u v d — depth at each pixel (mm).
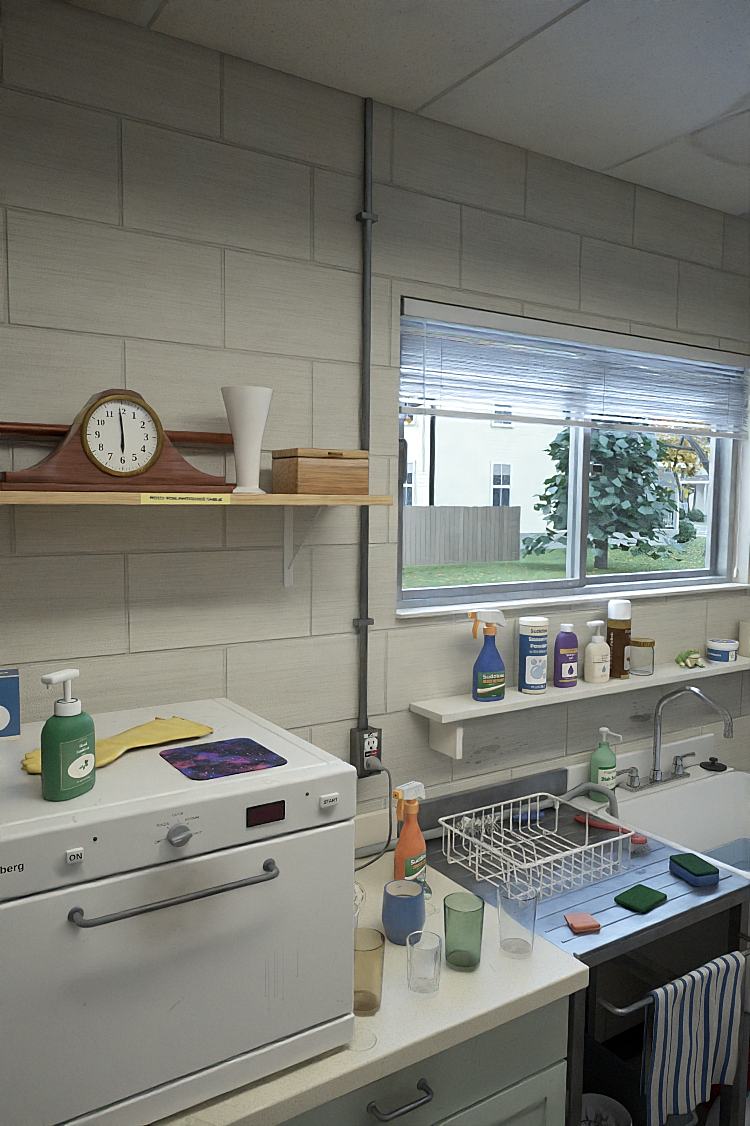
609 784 2297
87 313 1538
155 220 1593
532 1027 1474
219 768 1205
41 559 1527
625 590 2494
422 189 1920
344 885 1229
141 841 1054
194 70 1611
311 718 1867
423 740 2046
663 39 1564
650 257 2358
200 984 1114
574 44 1584
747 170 2182
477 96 1794
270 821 1150
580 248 2207
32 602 1524
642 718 2495
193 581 1690
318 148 1768
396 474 1941
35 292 1487
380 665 1959
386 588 1951
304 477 1610
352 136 1810
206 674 1721
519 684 2131
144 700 1654
